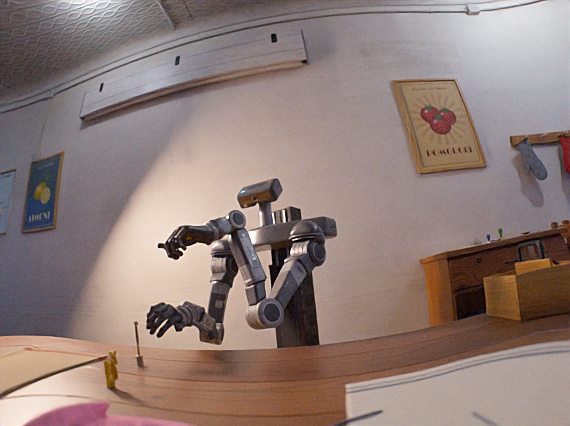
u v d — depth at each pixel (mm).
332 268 1823
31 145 2508
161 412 338
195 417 329
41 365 514
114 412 323
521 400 249
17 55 2277
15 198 2376
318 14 2322
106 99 2310
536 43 1987
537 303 539
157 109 2297
